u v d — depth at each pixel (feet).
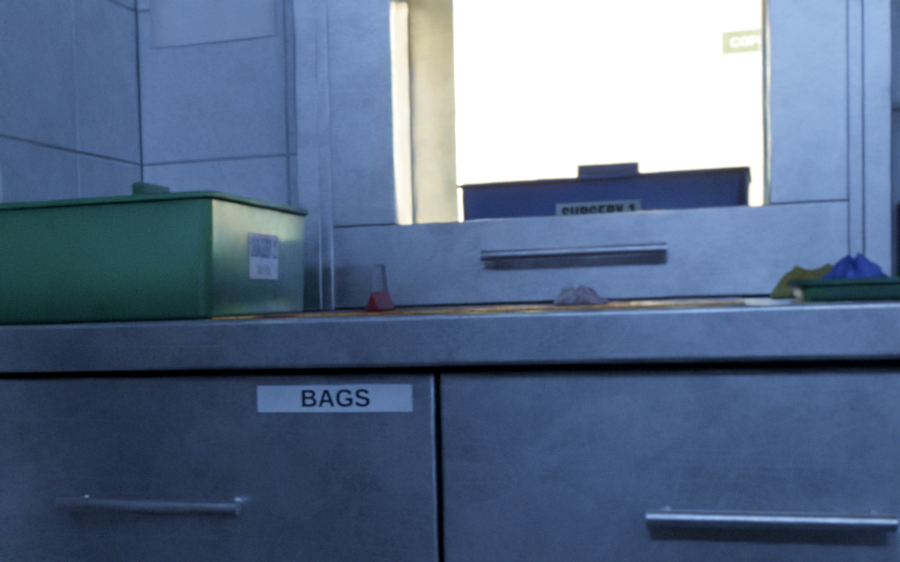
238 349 3.841
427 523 3.786
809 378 3.419
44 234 4.398
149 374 5.859
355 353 3.722
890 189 5.017
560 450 3.646
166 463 4.054
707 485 3.520
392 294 5.732
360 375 3.830
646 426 3.564
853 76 5.037
